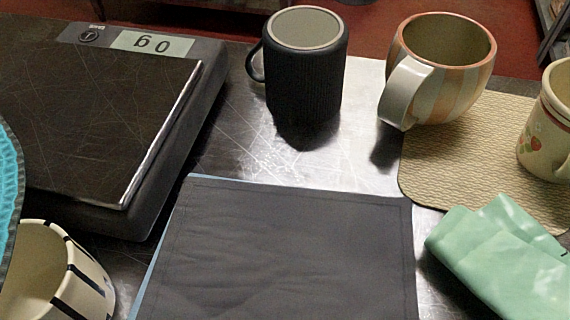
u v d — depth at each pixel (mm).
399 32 367
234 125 424
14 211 275
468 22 380
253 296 308
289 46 353
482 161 383
